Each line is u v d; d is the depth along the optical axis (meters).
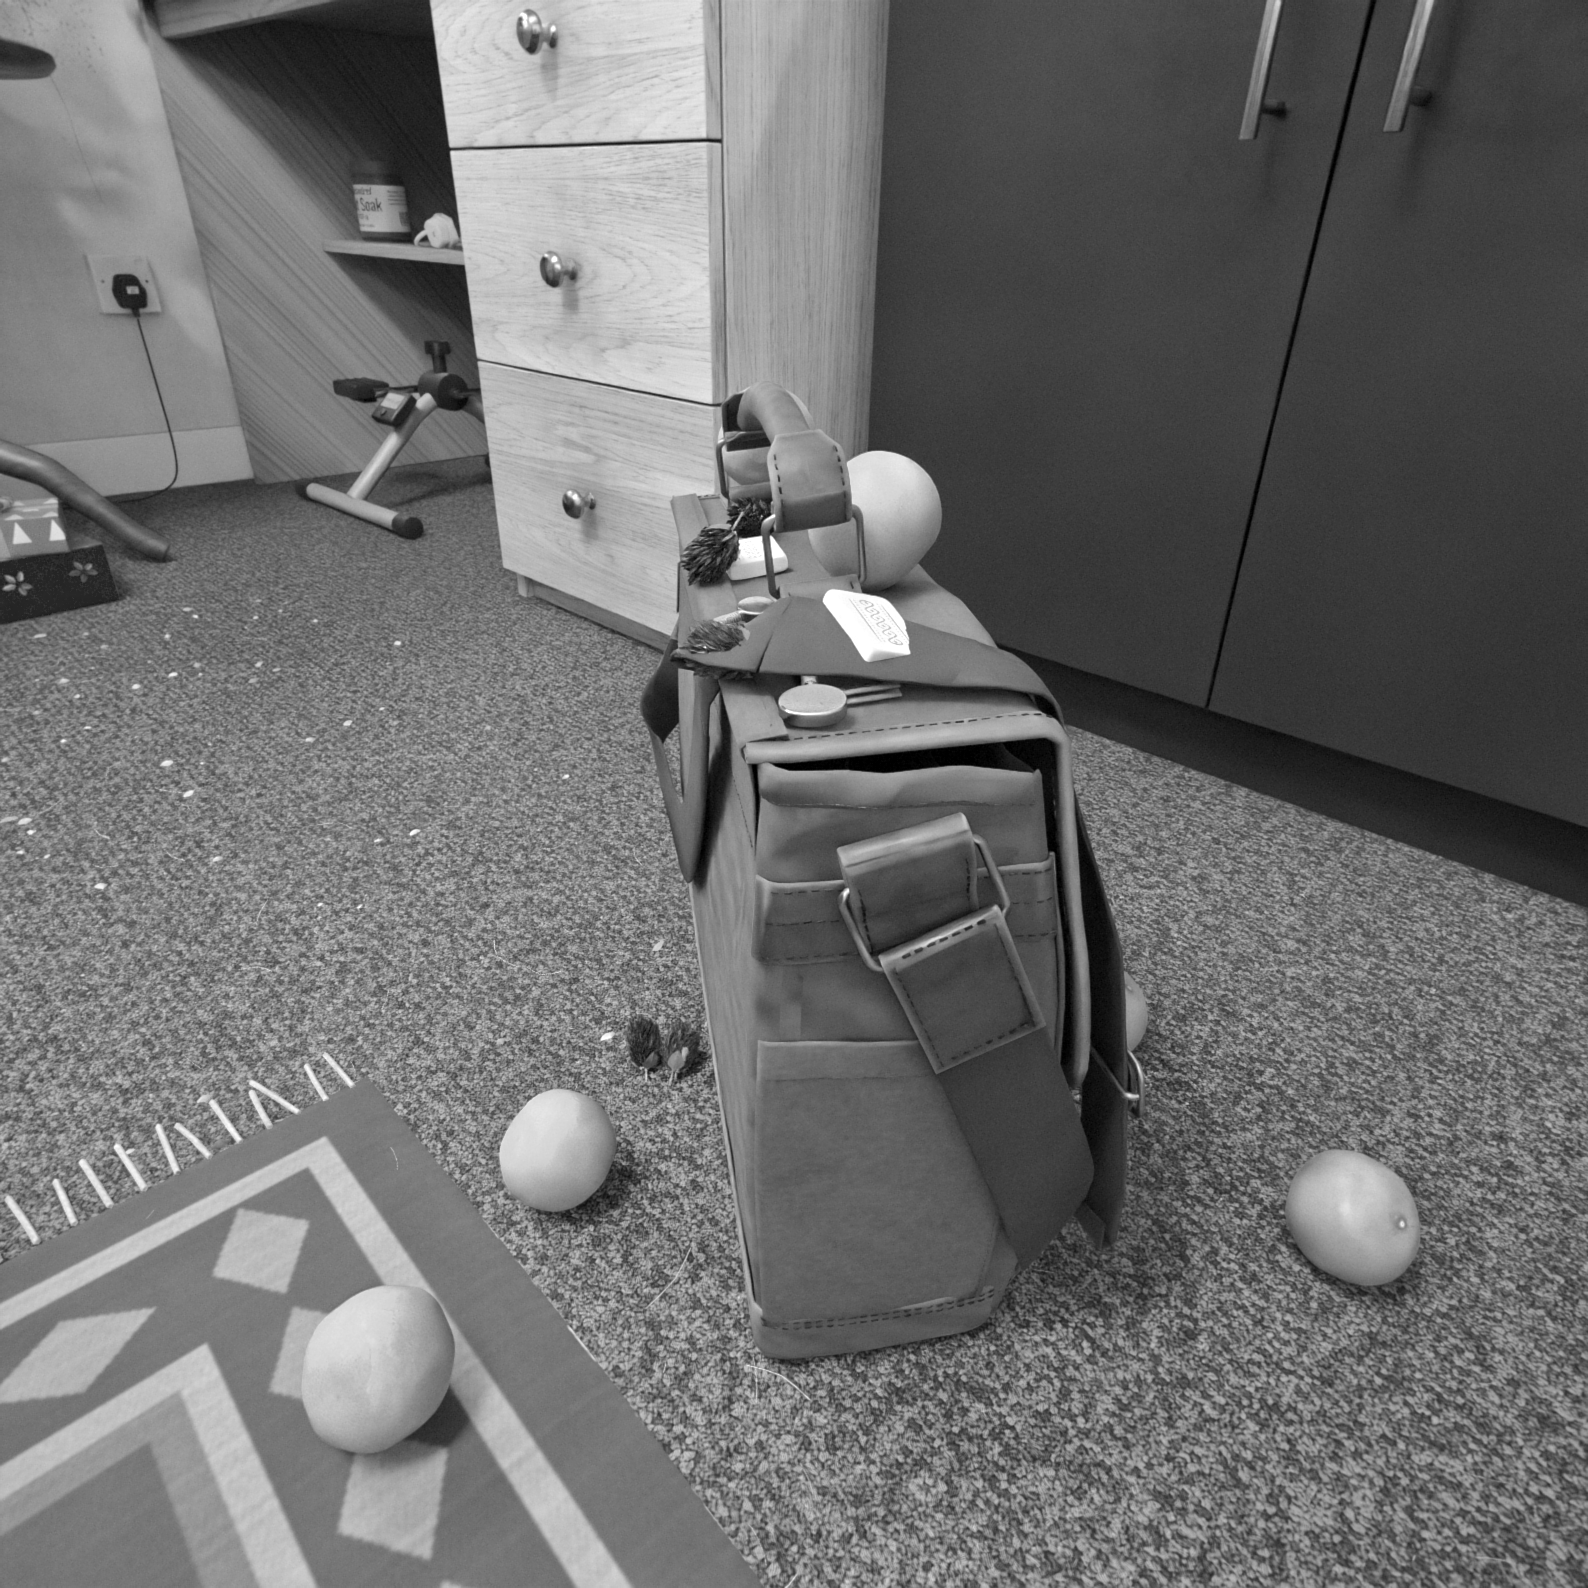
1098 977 0.442
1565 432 0.696
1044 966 0.394
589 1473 0.436
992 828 0.361
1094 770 1.007
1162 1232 0.548
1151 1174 0.581
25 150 1.654
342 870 0.834
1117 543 0.942
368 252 1.803
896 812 0.349
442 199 2.027
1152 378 0.872
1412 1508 0.437
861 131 1.031
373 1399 0.418
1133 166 0.831
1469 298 0.709
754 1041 0.392
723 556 0.482
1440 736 0.807
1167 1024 0.689
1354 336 0.761
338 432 2.038
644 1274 0.521
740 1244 0.498
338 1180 0.563
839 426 1.149
